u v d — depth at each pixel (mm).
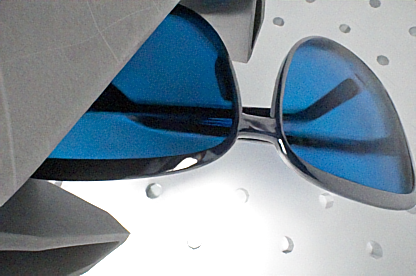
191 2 87
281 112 76
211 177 212
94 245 72
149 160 66
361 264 200
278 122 74
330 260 199
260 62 249
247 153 220
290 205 210
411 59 263
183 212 202
